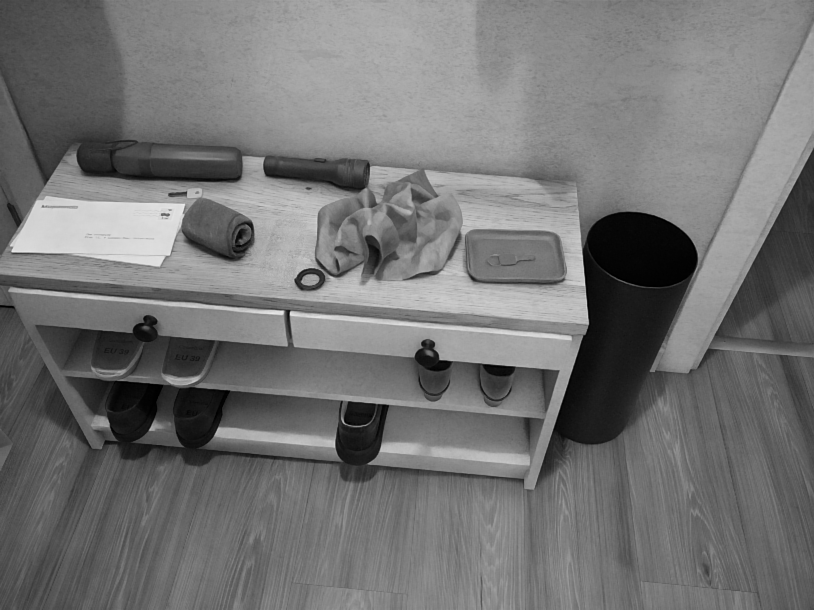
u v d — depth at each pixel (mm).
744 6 992
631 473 1400
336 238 1037
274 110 1178
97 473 1370
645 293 1116
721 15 1004
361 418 1338
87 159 1148
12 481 1355
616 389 1300
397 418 1377
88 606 1214
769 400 1518
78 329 1272
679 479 1395
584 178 1223
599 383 1294
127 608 1214
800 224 1873
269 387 1214
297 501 1344
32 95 1198
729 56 1046
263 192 1164
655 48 1046
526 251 1090
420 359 1034
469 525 1323
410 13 1039
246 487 1359
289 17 1060
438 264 1050
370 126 1184
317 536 1302
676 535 1322
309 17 1057
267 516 1324
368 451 1291
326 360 1253
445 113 1154
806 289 1725
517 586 1254
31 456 1389
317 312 1038
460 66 1093
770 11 994
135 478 1365
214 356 1248
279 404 1390
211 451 1406
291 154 1239
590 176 1219
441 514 1335
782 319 1663
